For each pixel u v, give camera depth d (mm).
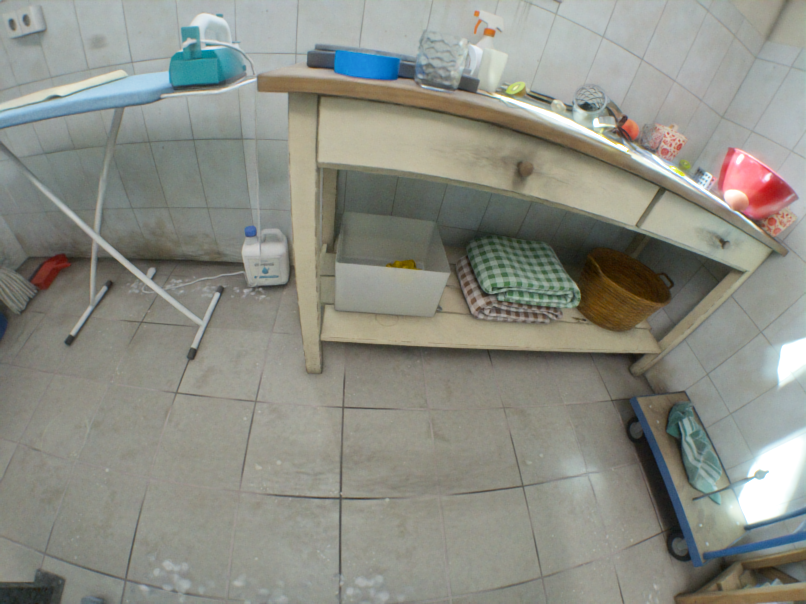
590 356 1339
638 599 622
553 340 1050
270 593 576
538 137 466
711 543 607
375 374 1089
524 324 1080
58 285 1049
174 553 577
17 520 458
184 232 1197
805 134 504
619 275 1276
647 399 997
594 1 602
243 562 612
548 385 1179
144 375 893
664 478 794
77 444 671
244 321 1140
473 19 689
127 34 577
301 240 629
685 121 864
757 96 639
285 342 1111
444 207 1223
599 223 1288
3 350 762
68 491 574
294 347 1104
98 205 685
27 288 916
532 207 1228
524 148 481
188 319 1091
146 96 374
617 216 589
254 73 603
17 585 309
